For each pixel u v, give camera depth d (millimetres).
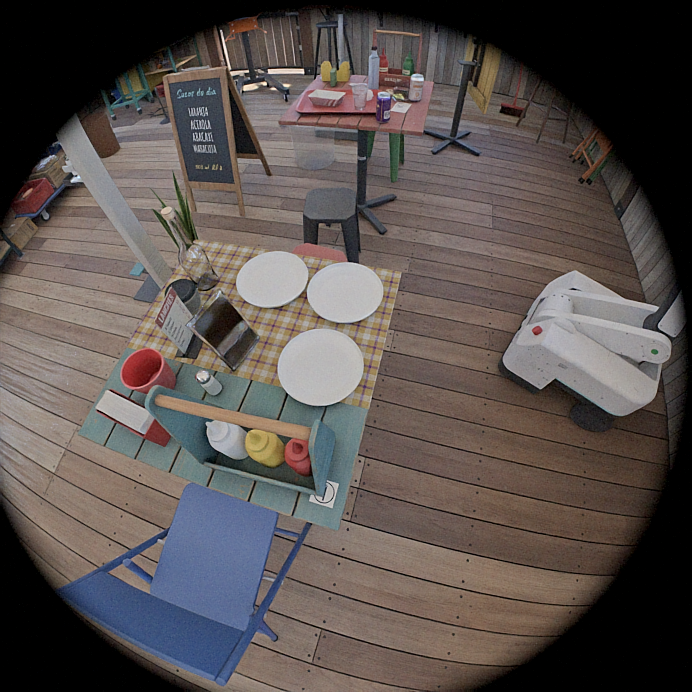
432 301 1756
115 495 1356
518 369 1373
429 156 2447
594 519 1186
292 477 651
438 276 1838
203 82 1596
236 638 561
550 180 2262
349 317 827
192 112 1742
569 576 1095
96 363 1698
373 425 1449
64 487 1378
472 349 1602
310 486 641
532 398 1460
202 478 667
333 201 1519
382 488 1321
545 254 1886
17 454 1462
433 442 1400
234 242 2075
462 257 1899
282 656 1048
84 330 1817
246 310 870
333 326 829
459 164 2379
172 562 823
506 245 1940
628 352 1087
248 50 2921
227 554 830
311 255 1354
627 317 1136
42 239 2327
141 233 1535
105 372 1667
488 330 1648
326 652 1049
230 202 2290
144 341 843
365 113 1371
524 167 2349
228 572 808
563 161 2403
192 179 2083
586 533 1164
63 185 2452
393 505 1287
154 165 2676
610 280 1770
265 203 2253
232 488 655
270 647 1064
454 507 1266
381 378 1557
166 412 476
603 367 1109
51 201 2620
